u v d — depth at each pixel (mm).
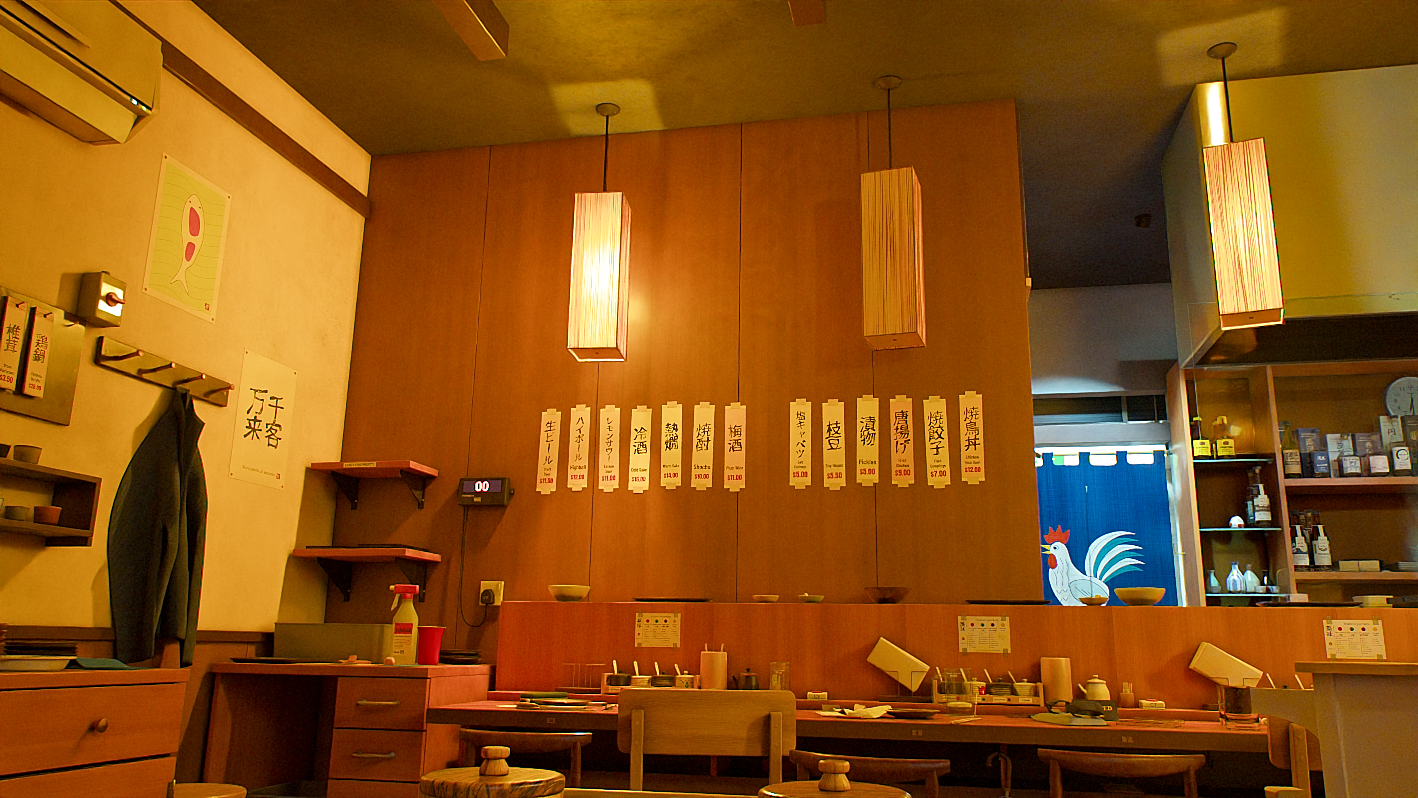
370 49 3564
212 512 3325
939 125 3843
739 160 3983
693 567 3655
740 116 3973
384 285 4188
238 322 3481
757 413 3735
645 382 3854
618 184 4070
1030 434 3516
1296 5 3239
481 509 3875
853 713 2824
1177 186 4016
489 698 3413
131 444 3001
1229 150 3317
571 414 3886
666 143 4067
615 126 4065
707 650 3393
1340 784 1827
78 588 2799
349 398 4102
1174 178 4061
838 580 3538
